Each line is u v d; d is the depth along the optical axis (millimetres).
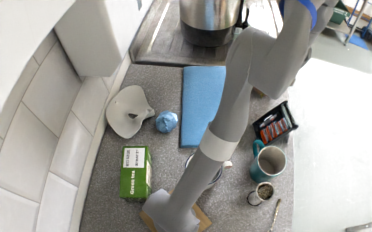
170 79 764
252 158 620
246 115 285
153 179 596
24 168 310
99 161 621
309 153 1553
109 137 659
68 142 464
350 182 1405
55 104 400
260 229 519
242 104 271
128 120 686
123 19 378
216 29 758
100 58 404
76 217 512
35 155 344
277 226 519
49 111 382
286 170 598
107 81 636
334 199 1353
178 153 633
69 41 366
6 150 263
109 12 318
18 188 289
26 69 295
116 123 667
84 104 522
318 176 1457
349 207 1303
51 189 396
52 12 55
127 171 531
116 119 672
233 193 573
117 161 621
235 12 728
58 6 57
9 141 271
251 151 631
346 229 1211
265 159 606
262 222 528
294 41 206
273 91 230
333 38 2276
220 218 540
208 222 521
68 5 62
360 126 1653
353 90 1862
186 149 638
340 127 1655
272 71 219
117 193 575
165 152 635
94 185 584
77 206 521
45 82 356
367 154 1510
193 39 825
